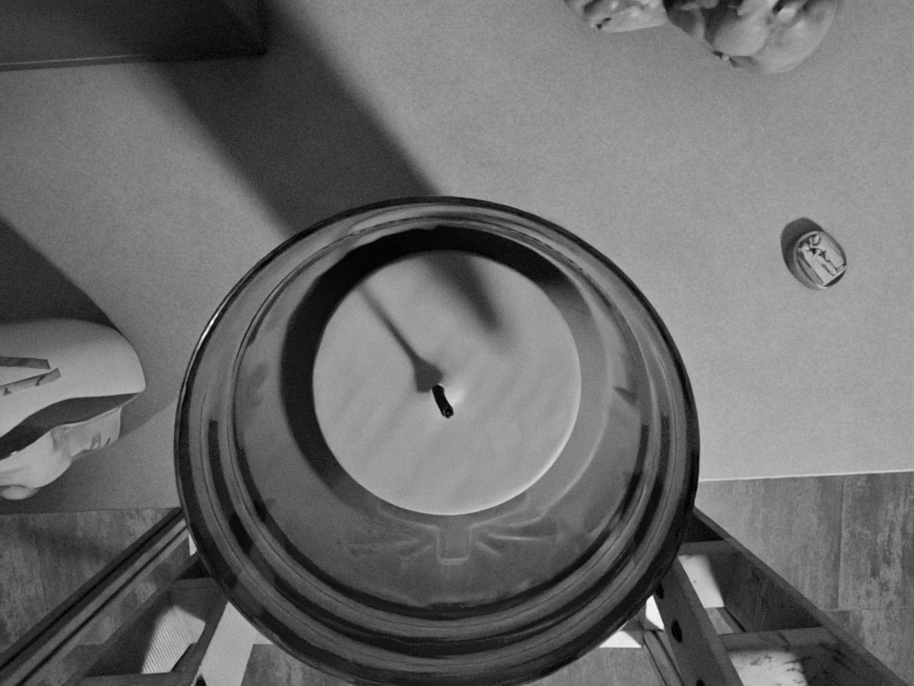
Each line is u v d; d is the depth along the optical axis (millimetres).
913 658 1245
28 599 1252
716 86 232
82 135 238
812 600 1229
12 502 262
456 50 231
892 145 235
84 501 262
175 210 242
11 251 246
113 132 238
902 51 229
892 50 229
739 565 82
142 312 249
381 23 230
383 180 239
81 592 759
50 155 240
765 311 245
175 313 249
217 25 200
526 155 237
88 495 261
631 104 234
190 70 234
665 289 244
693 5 190
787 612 75
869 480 1188
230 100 235
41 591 1249
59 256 246
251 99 235
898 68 230
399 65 233
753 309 245
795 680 71
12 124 238
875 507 1196
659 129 235
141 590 1246
